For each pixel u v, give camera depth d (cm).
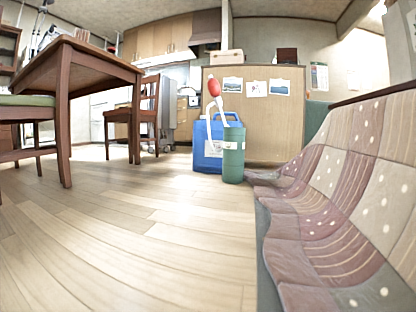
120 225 44.3
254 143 117.3
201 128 104.9
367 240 22.9
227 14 219.3
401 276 12.7
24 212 39.8
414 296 8.8
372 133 30.2
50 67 62.5
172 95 195.9
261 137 115.3
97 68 80.6
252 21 269.7
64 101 62.7
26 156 52.4
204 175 102.6
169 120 196.9
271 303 22.2
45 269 22.7
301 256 30.0
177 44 278.9
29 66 64.2
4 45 115.7
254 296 24.2
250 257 34.1
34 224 35.5
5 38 113.3
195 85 318.4
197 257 34.3
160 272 29.3
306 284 22.9
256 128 115.3
